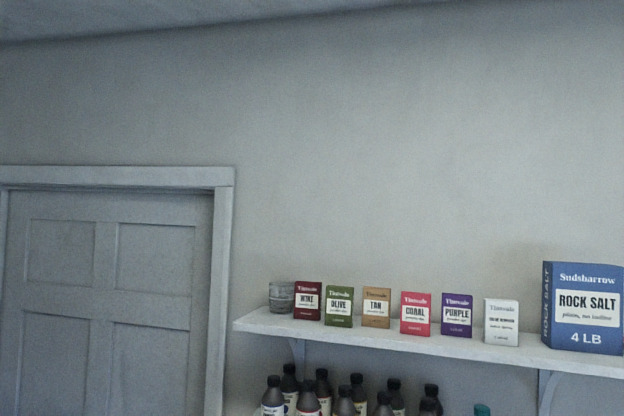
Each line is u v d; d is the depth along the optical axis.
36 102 1.438
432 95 1.080
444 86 1.073
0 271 1.534
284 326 0.957
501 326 0.879
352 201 1.126
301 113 1.176
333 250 1.135
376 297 0.979
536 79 1.016
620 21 0.973
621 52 0.970
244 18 1.216
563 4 1.006
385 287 1.094
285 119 1.188
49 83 1.426
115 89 1.351
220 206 1.220
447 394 1.043
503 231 1.022
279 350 1.166
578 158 0.985
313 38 1.175
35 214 1.520
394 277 1.088
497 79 1.039
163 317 1.360
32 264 1.532
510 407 1.003
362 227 1.116
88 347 1.451
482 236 1.034
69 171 1.368
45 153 1.419
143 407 1.383
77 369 1.460
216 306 1.210
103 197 1.443
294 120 1.181
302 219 1.163
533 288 1.000
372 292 0.983
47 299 1.490
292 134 1.181
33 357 1.514
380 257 1.100
